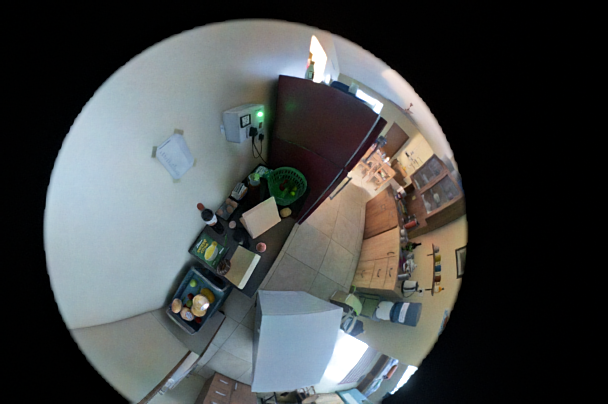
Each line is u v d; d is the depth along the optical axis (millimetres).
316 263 1503
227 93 250
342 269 1461
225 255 696
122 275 257
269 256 697
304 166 797
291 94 342
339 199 1868
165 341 358
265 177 855
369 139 306
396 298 594
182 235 582
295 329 554
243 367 963
